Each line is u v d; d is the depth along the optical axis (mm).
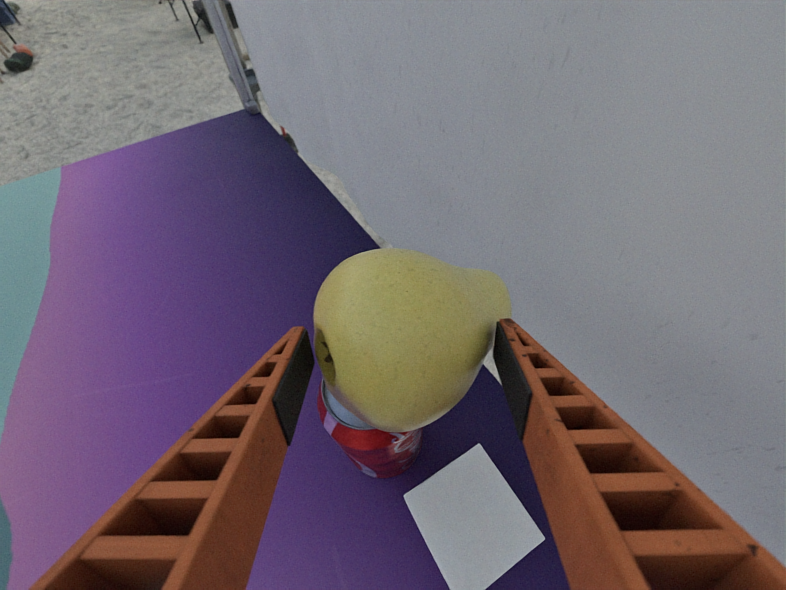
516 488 250
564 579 218
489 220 242
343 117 357
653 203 129
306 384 117
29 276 417
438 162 260
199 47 3439
